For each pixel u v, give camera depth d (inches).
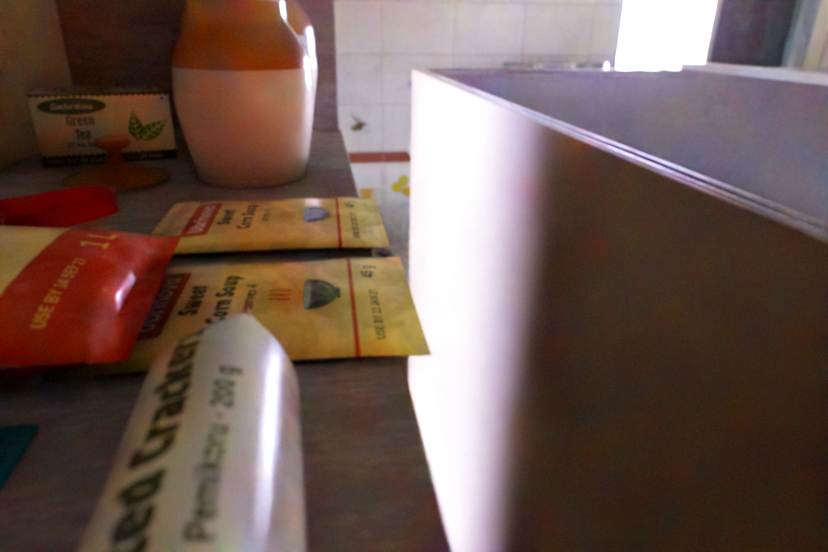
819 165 61.56
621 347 18.07
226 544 4.72
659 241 15.79
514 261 27.34
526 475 27.33
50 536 7.19
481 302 33.23
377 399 9.83
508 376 29.14
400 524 7.40
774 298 11.97
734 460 13.41
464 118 34.76
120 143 21.73
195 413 6.19
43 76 28.69
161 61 32.14
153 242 13.88
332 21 32.71
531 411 26.19
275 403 6.93
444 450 45.90
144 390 7.22
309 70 22.12
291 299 12.23
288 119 21.31
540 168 23.66
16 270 10.48
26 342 9.04
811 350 11.16
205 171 21.87
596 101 54.84
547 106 54.21
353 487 7.97
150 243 13.68
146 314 10.57
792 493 11.82
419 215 51.22
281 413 6.88
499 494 31.80
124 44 31.57
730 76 55.37
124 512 5.03
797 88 57.86
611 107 55.31
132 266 12.08
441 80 40.73
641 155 17.80
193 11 20.32
